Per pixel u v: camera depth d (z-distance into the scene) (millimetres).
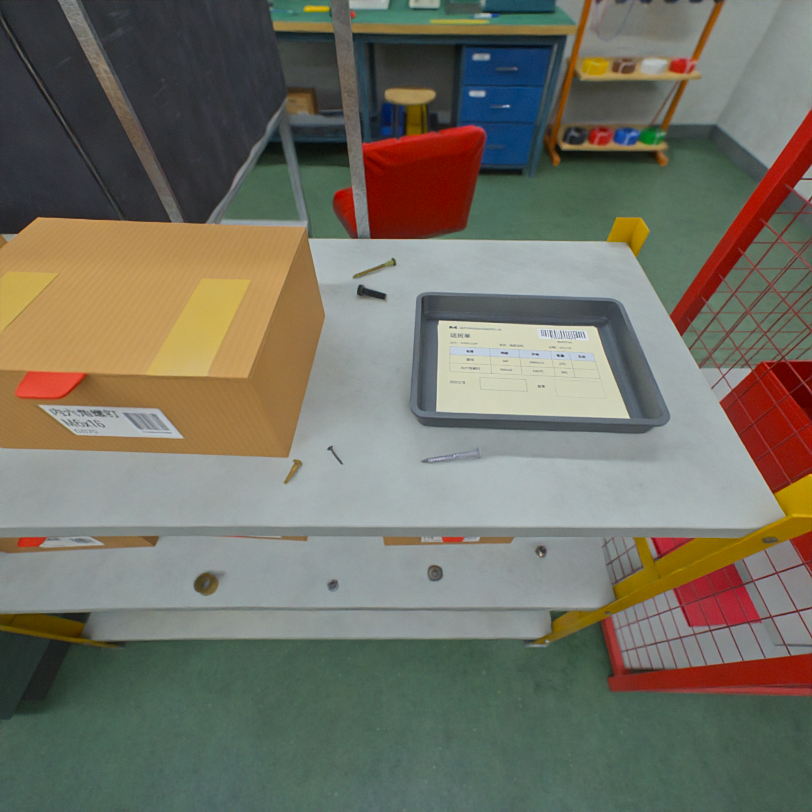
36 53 575
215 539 757
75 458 413
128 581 711
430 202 1224
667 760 968
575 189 2720
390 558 740
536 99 2455
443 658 1081
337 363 497
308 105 2893
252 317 355
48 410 359
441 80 2950
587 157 3033
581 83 2970
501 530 382
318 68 2895
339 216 1410
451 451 424
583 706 1024
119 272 392
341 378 483
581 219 2481
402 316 551
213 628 1014
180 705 1017
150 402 345
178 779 938
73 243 421
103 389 332
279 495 391
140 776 941
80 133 647
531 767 955
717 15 2475
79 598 695
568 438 435
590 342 517
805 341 1843
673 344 525
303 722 998
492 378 478
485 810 912
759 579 617
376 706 1018
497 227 2412
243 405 344
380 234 1247
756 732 1003
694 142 3213
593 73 2553
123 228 440
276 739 979
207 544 751
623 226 652
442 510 384
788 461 670
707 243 2331
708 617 1052
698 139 3249
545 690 1043
